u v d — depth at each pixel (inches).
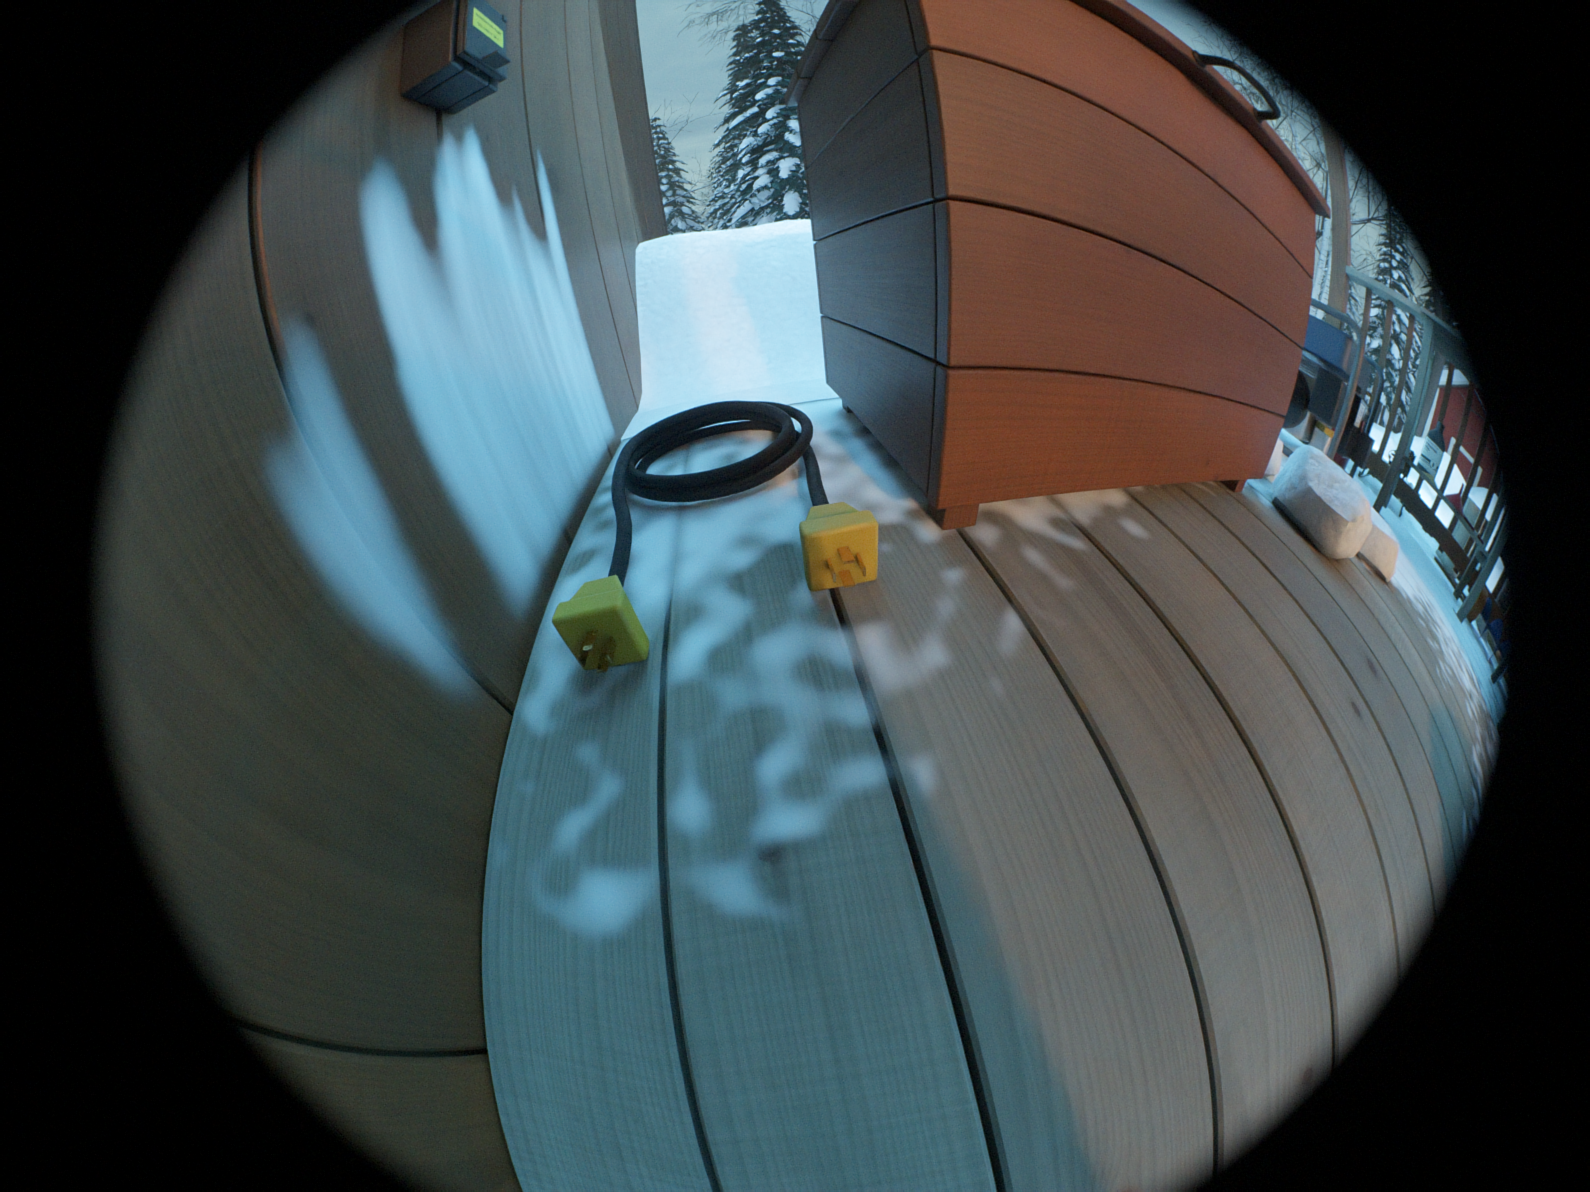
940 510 14.49
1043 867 6.46
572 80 9.25
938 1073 3.69
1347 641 7.02
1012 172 5.48
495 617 10.94
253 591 2.56
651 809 8.49
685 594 13.67
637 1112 3.05
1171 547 12.92
